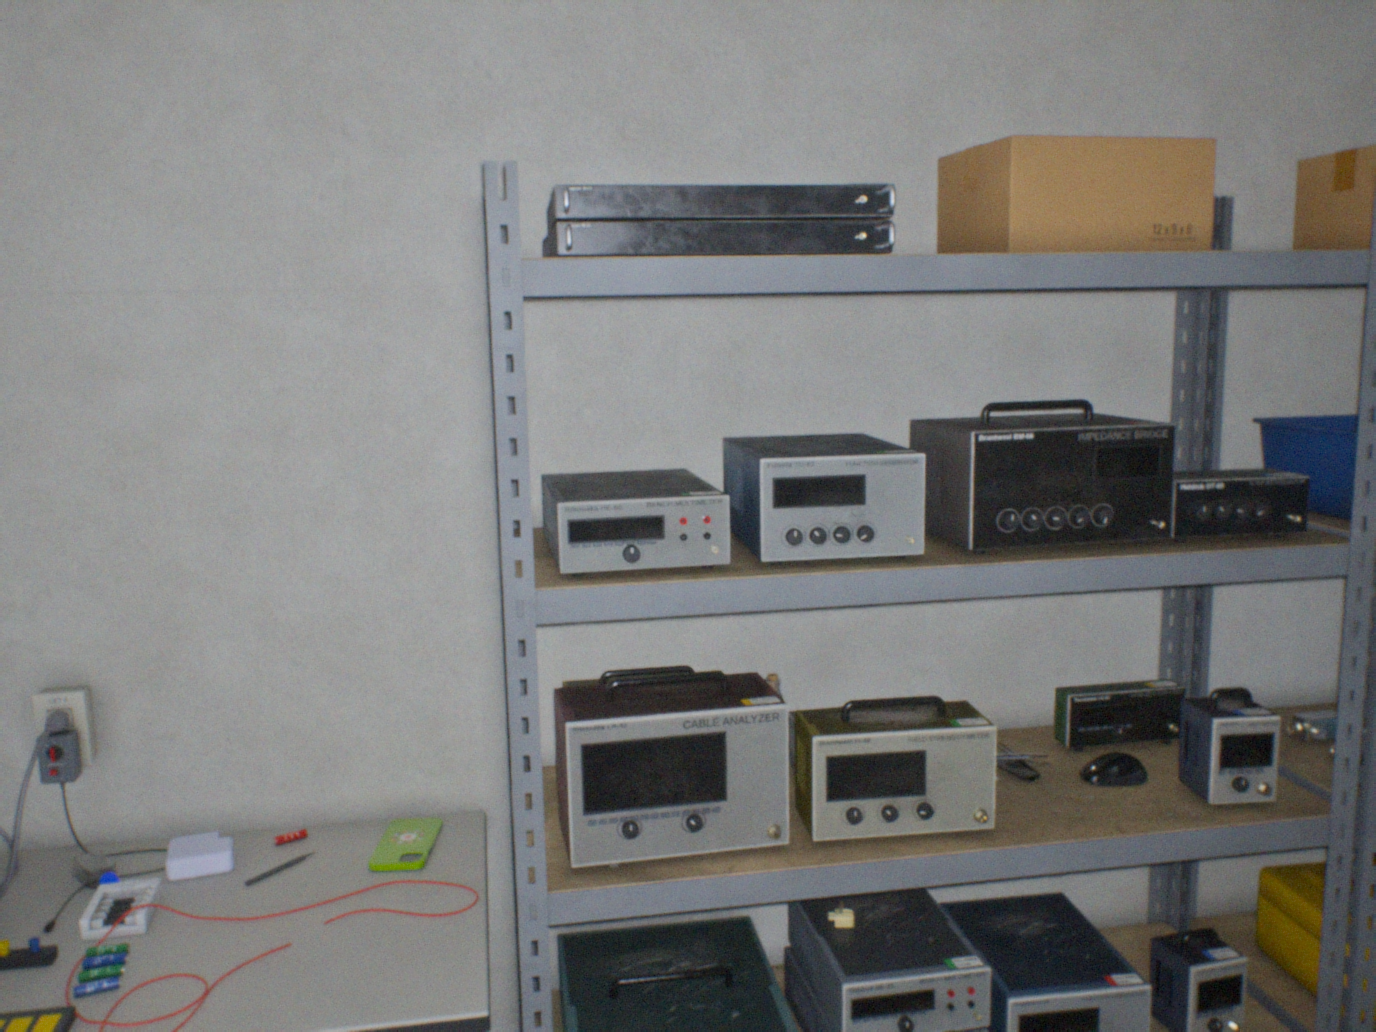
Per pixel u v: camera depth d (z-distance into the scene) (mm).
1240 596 2180
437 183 1831
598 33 1837
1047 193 1643
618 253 1496
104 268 1769
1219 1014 1859
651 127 1872
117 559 1835
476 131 1829
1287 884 2072
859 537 1581
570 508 1519
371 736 1946
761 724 1625
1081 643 2140
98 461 1809
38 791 1869
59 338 1773
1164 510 1680
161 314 1792
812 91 1906
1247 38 2018
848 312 1973
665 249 1505
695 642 2015
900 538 1600
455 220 1843
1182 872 2235
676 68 1865
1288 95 2046
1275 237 2083
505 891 2026
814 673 2061
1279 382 2127
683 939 2004
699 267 1464
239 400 1830
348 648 1917
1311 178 1933
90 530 1822
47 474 1799
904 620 2074
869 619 2063
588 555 1532
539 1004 1575
